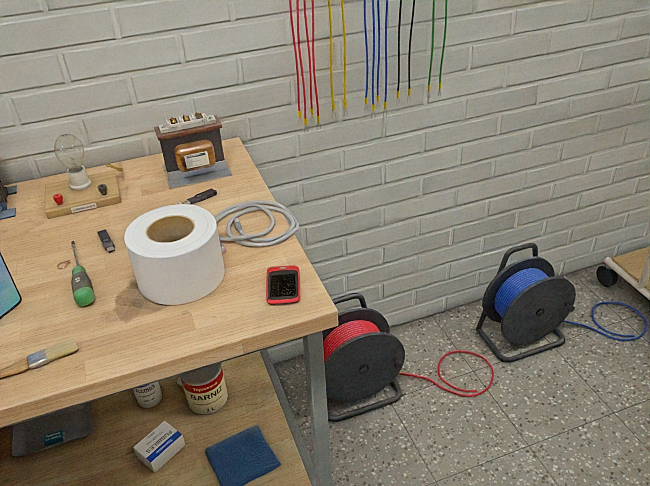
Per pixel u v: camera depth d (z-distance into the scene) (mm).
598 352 2027
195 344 968
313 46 1389
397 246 1945
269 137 1567
